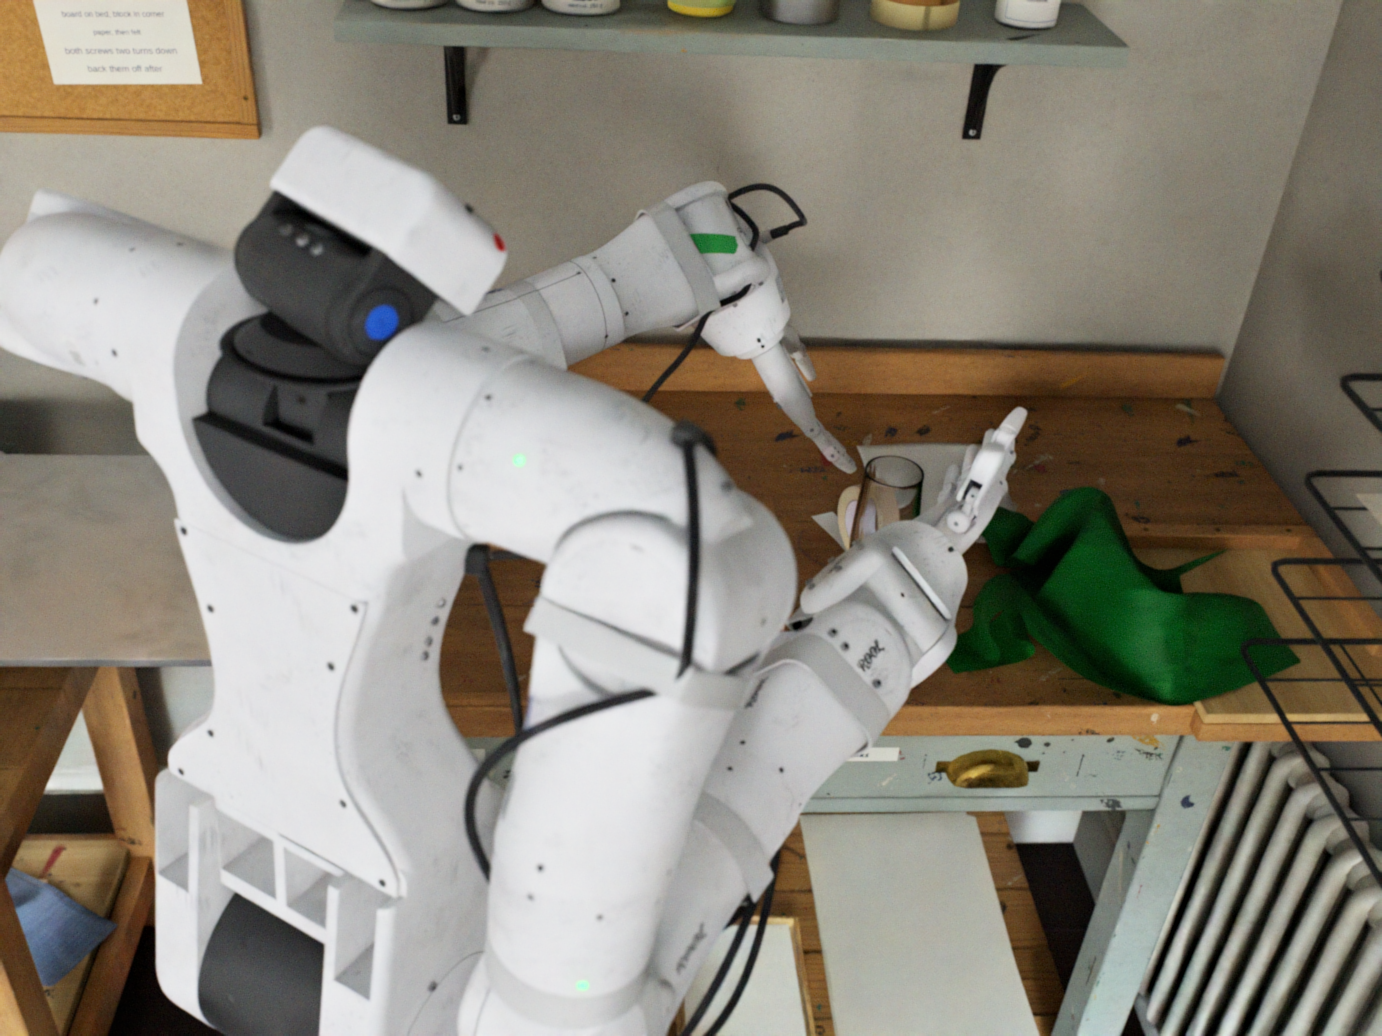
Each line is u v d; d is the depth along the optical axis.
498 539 0.673
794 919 1.867
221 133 1.534
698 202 1.161
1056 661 1.326
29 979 1.506
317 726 0.788
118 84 1.502
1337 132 1.544
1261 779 1.541
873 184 1.629
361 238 0.686
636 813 0.639
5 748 1.462
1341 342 1.532
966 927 1.840
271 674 0.791
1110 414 1.730
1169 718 1.288
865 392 1.742
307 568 0.738
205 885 0.893
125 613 1.348
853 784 1.359
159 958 0.933
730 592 0.622
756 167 1.609
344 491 0.712
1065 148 1.616
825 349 1.709
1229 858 1.618
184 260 0.749
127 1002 1.963
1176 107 1.595
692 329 1.728
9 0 1.446
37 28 1.464
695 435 0.637
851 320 1.733
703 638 0.607
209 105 1.521
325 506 0.724
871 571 0.948
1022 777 1.335
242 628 0.788
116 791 1.904
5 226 1.601
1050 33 1.409
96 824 2.151
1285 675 1.307
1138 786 1.383
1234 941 1.567
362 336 0.682
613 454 0.632
